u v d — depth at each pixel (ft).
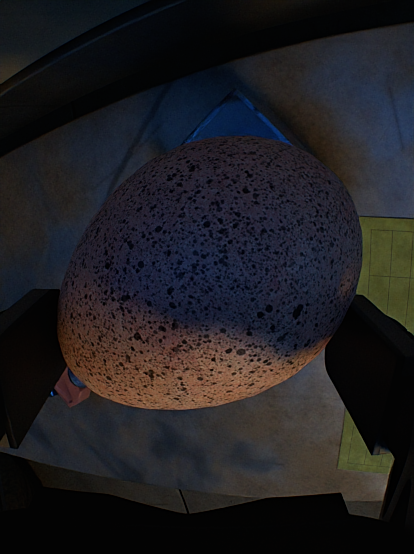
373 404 0.231
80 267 0.248
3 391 0.208
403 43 0.659
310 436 1.028
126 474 1.364
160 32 0.673
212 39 0.767
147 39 0.693
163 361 0.227
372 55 0.692
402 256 0.803
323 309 0.230
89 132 0.988
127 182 0.254
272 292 0.210
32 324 0.254
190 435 1.181
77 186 1.053
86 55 0.692
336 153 0.792
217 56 2.492
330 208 0.227
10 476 4.214
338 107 0.758
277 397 1.027
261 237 0.207
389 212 0.789
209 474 1.208
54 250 1.154
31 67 0.696
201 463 1.204
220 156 0.227
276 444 1.076
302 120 0.795
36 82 0.749
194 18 0.637
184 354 0.222
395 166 0.754
